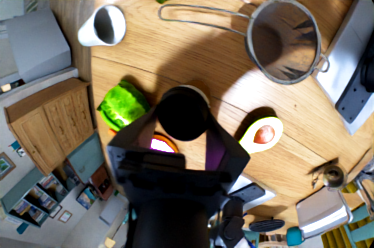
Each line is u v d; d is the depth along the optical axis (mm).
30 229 794
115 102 201
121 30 206
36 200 1001
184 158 83
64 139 1205
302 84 143
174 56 207
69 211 1845
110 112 222
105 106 210
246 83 186
